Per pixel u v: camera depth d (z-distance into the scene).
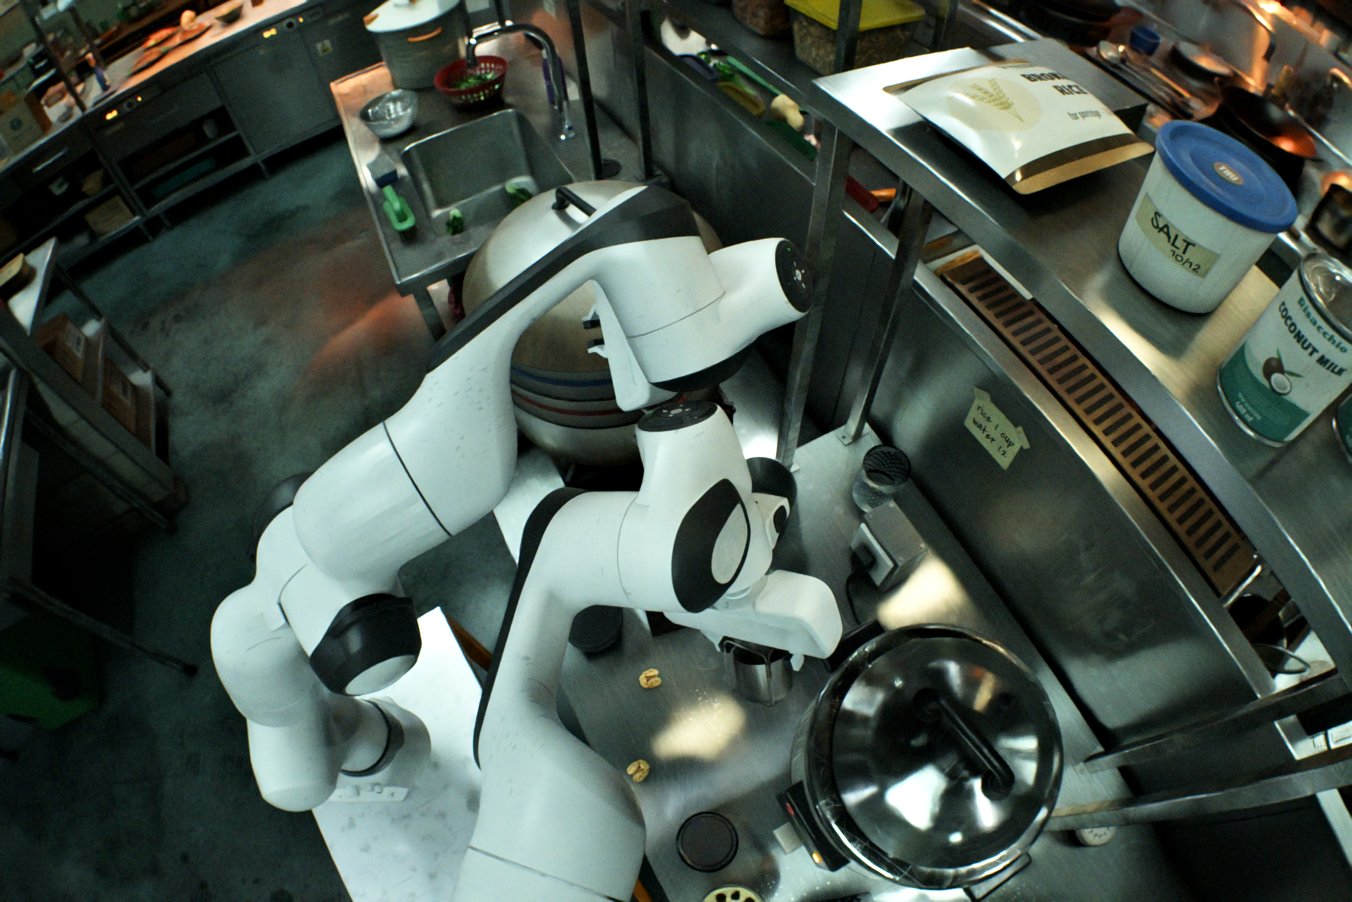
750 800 0.924
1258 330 0.325
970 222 0.478
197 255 2.957
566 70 1.918
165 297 2.813
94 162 2.896
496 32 1.381
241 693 0.553
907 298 0.974
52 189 2.537
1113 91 0.863
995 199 0.468
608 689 1.023
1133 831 0.832
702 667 1.033
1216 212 0.329
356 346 2.510
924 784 0.654
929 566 1.092
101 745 1.718
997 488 0.965
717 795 0.931
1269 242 0.332
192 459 2.286
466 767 1.025
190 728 1.758
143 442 2.135
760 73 1.110
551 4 1.748
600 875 0.353
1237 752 0.641
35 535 1.843
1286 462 0.338
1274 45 1.626
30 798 1.599
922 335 0.982
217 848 1.570
